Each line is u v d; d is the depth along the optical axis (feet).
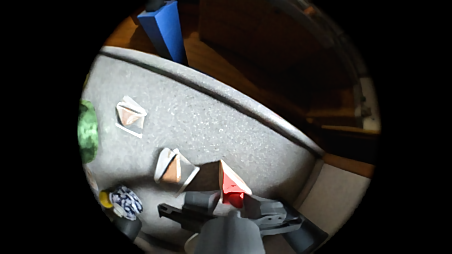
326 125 4.027
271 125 0.803
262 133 0.801
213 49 3.512
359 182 0.347
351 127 2.537
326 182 0.756
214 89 0.638
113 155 0.530
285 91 4.310
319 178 0.874
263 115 0.719
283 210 0.275
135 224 0.435
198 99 0.685
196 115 0.689
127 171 0.572
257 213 0.307
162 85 0.620
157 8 0.374
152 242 0.501
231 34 2.594
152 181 0.632
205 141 0.712
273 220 0.255
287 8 0.959
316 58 2.514
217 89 0.639
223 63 3.643
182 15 2.954
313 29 1.110
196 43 3.337
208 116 0.707
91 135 0.343
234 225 0.198
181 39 1.153
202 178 0.720
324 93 3.678
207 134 0.712
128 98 0.556
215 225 0.204
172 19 0.655
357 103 1.804
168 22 0.648
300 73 3.950
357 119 1.889
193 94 0.675
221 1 1.320
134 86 0.561
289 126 0.774
